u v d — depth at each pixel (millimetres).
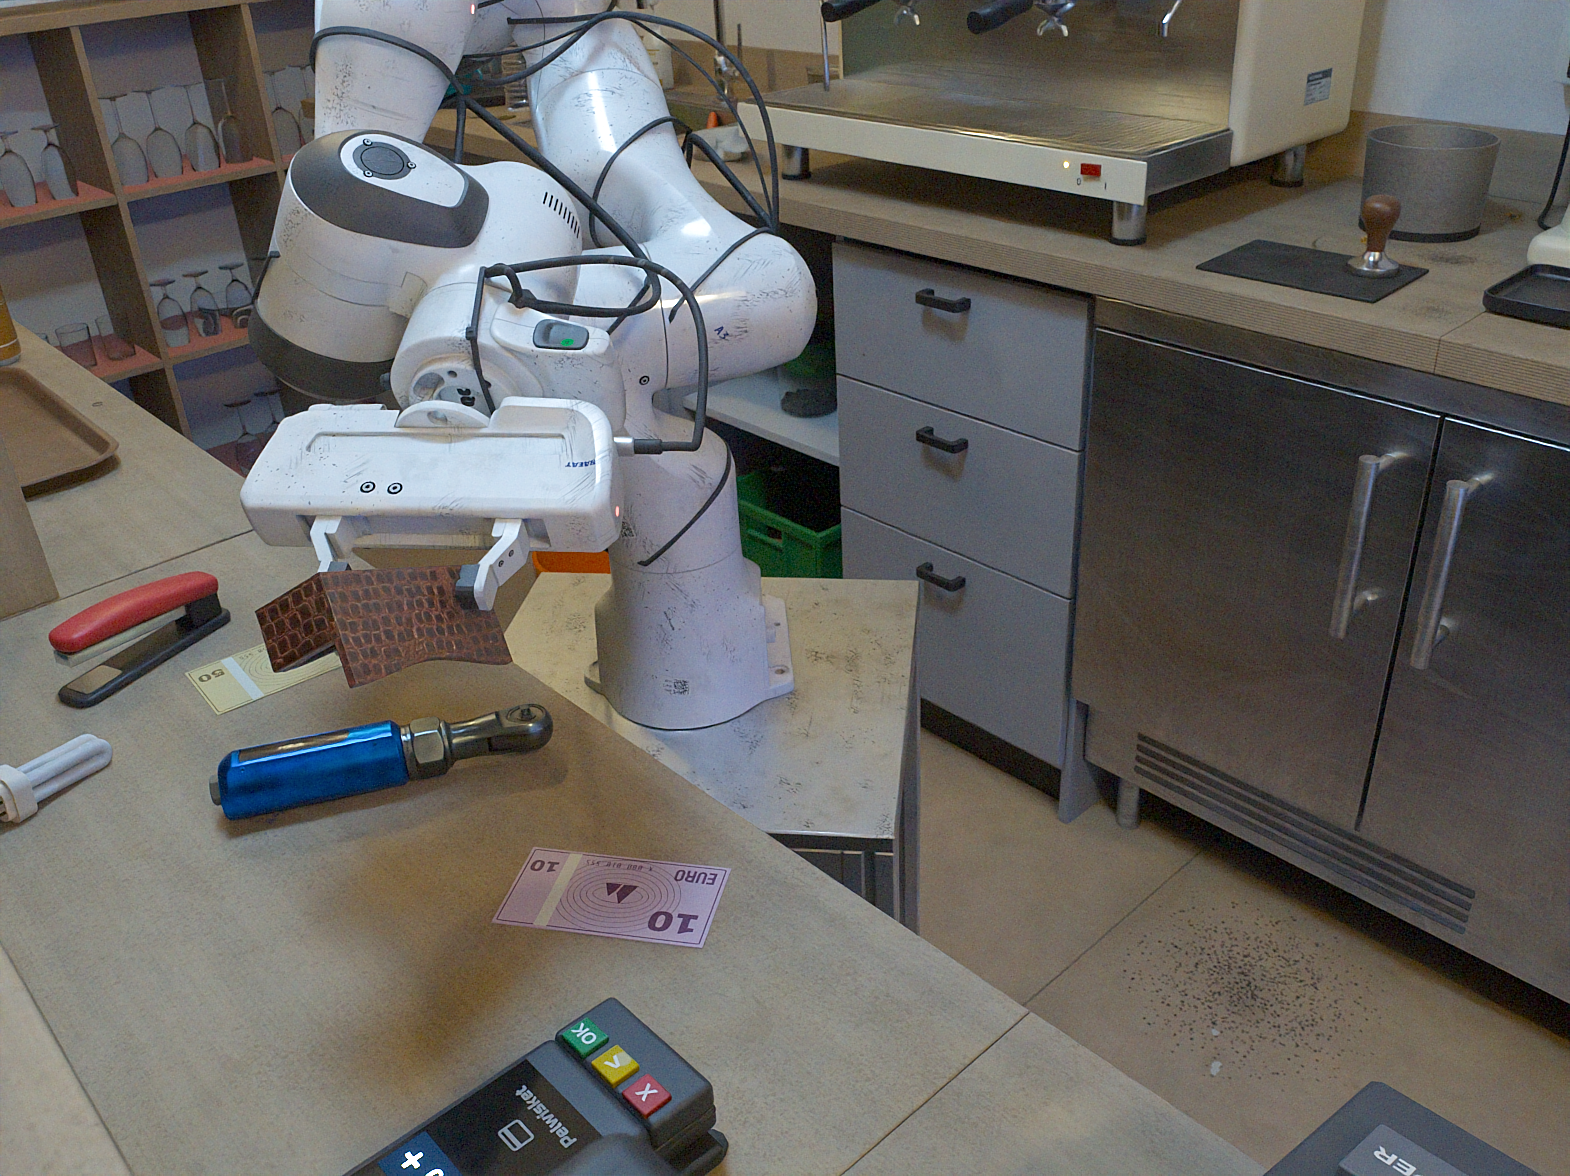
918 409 1989
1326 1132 459
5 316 1686
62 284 3168
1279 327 1474
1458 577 1450
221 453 3514
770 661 1184
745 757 1079
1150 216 1800
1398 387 1421
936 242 1800
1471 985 1786
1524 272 1464
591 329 739
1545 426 1322
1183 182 1649
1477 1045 1698
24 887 815
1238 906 1942
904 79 2057
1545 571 1376
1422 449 1427
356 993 728
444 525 703
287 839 846
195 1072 684
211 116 3272
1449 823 1571
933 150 1796
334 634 601
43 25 2664
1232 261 1585
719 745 1095
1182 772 1926
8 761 934
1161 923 1920
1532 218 1720
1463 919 1661
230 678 1015
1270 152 1758
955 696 2173
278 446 717
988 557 1996
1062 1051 671
